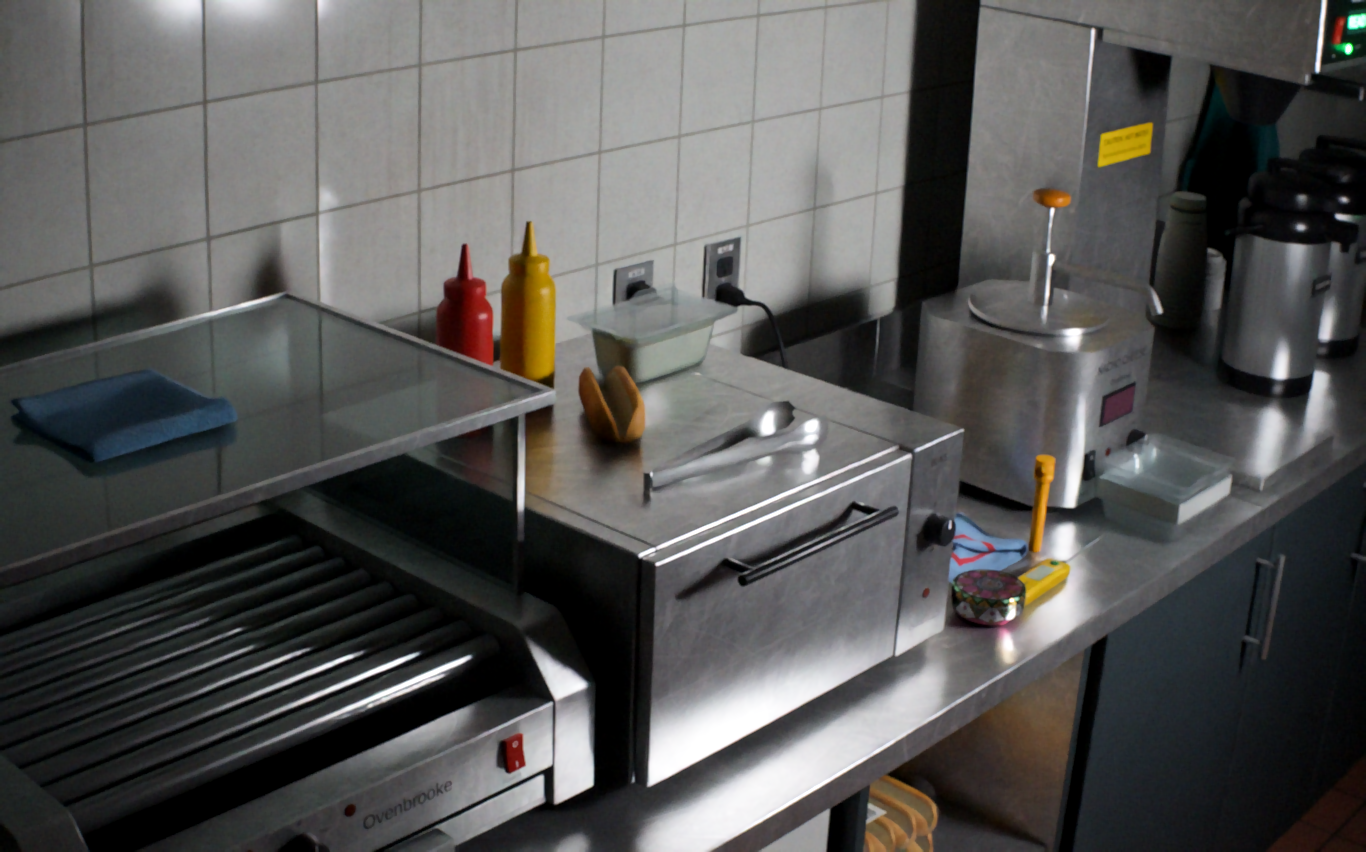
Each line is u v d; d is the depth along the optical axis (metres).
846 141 2.863
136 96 1.928
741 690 1.927
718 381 2.217
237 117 2.035
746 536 1.859
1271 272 2.985
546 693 1.780
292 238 2.141
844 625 2.036
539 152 2.395
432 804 1.688
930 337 2.608
